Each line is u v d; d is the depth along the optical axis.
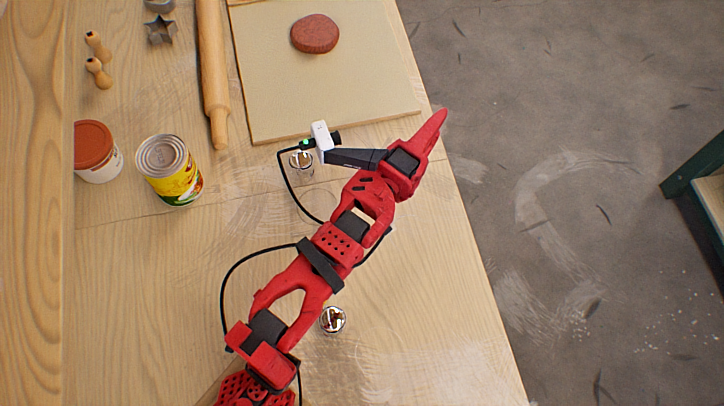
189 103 0.938
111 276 0.804
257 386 0.657
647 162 1.913
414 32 2.136
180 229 0.839
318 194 0.871
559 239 1.778
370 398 0.741
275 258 0.823
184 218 0.847
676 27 2.189
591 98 2.025
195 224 0.843
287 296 0.799
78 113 0.923
